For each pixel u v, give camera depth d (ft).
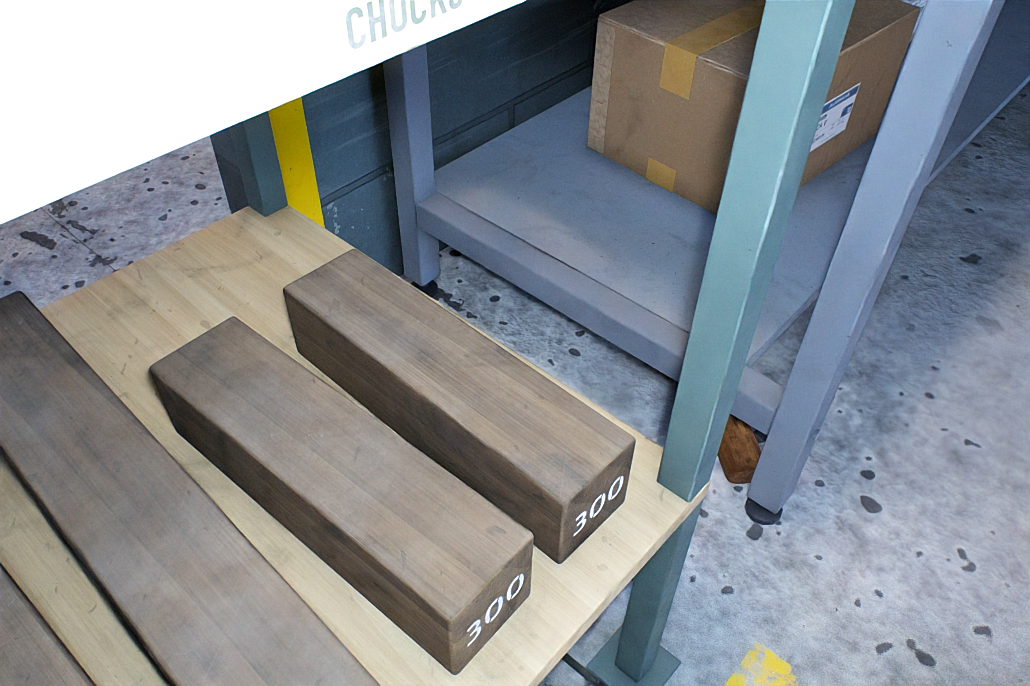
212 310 2.417
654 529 1.902
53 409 1.810
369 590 1.699
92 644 1.679
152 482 1.675
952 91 1.870
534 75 4.220
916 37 1.861
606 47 3.591
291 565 1.818
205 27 0.454
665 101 3.498
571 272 3.300
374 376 1.995
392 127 3.444
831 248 3.447
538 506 1.741
